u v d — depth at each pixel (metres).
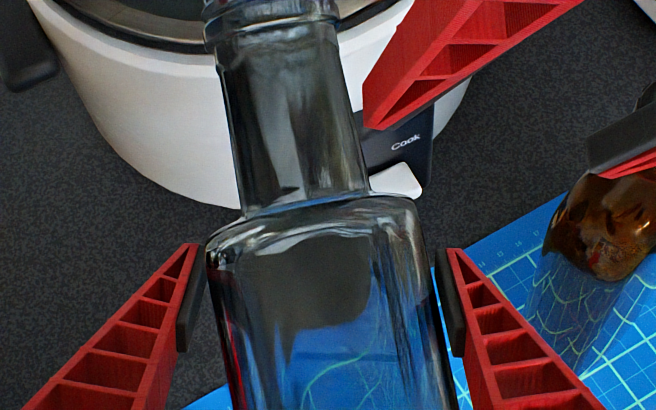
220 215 0.574
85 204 0.585
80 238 0.574
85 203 0.585
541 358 0.148
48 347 0.543
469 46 0.111
